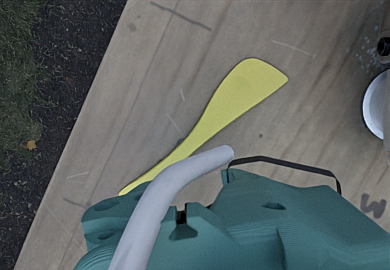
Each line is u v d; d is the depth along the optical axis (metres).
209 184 0.227
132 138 0.222
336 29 0.207
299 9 0.205
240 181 0.080
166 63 0.213
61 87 1.062
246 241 0.056
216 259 0.057
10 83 1.061
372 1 0.204
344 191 0.226
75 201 0.230
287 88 0.214
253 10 0.206
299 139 0.220
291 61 0.211
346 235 0.063
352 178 0.224
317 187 0.088
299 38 0.208
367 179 0.224
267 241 0.056
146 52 0.212
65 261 0.239
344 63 0.211
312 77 0.212
